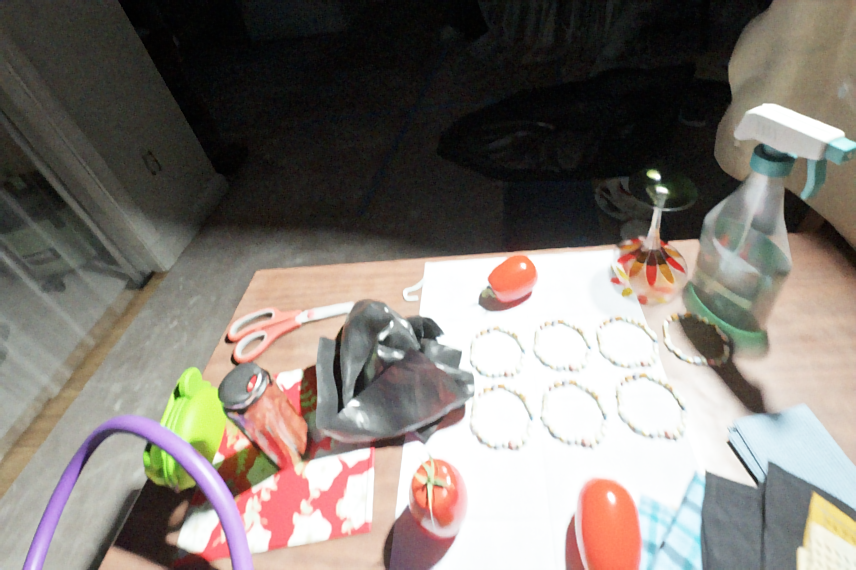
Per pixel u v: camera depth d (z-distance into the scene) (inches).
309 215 79.03
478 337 21.79
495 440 17.96
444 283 25.05
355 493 17.08
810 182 15.19
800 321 20.23
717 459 16.36
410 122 102.47
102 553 41.23
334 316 24.29
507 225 60.38
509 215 64.05
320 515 16.65
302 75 138.51
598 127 67.89
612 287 23.19
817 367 18.49
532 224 68.84
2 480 48.22
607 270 24.14
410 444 18.30
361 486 17.25
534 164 70.28
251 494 17.58
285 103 122.19
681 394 18.39
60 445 50.48
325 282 26.46
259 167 95.50
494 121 76.06
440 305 23.84
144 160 70.73
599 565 13.24
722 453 16.49
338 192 83.57
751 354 19.33
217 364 22.85
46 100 55.57
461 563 14.97
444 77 121.04
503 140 74.42
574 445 17.40
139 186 68.92
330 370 20.39
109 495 45.32
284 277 27.29
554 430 17.75
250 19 174.39
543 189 65.83
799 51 21.78
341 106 115.25
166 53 88.97
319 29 175.03
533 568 14.61
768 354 19.22
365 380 19.31
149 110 72.37
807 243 23.72
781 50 22.46
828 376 18.14
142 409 52.68
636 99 69.57
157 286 69.76
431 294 24.54
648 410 18.05
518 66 119.94
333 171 89.88
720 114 83.38
